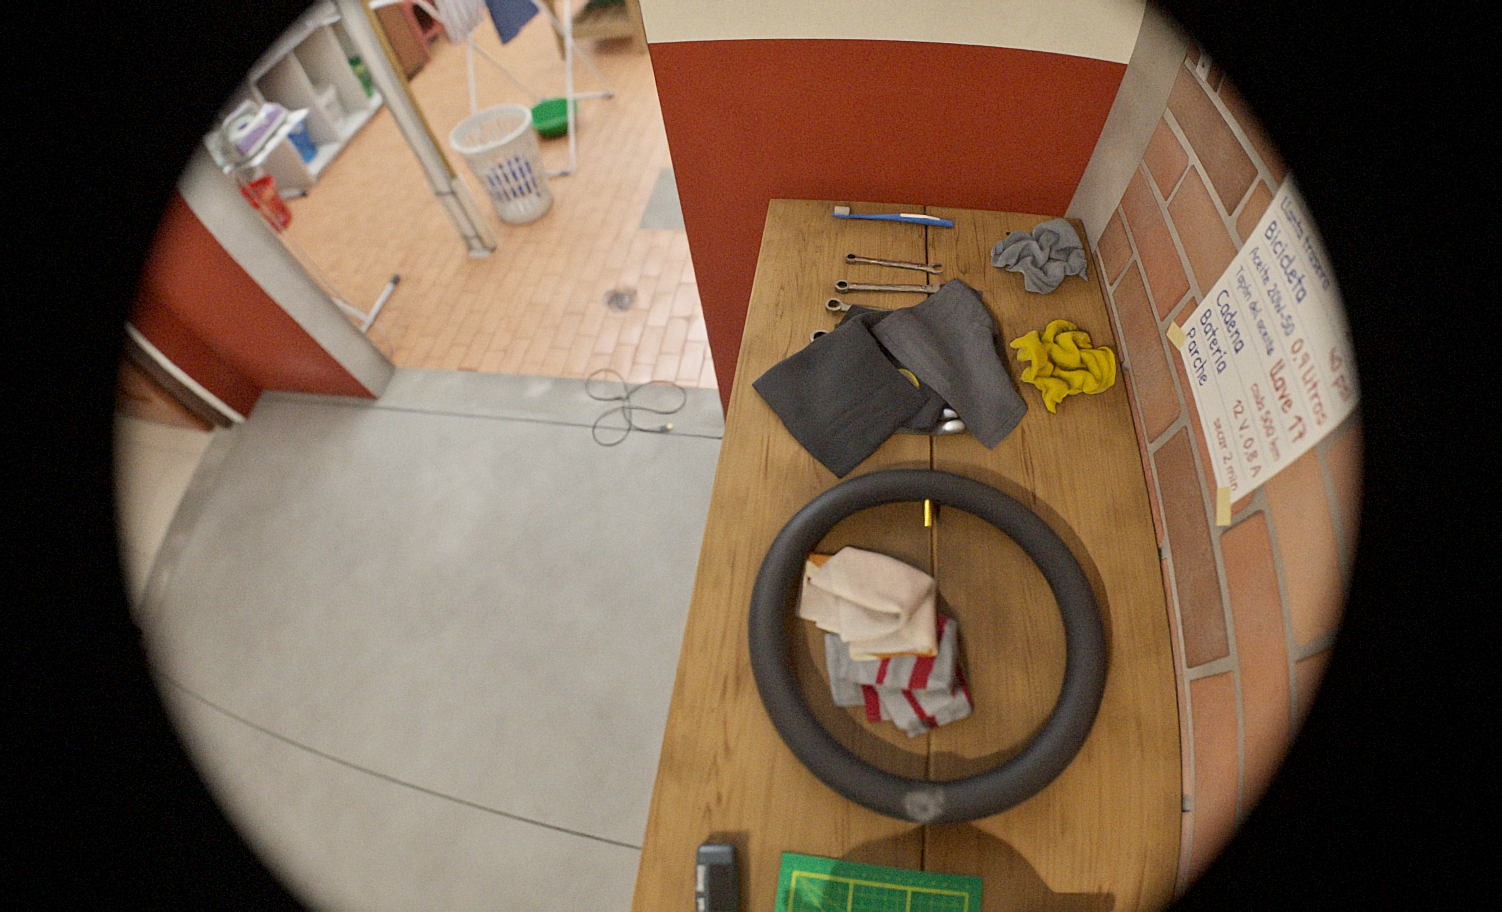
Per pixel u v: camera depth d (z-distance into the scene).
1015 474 0.604
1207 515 0.480
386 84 1.575
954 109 0.757
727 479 0.633
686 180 0.948
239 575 1.607
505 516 1.627
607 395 1.811
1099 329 0.691
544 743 1.309
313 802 1.260
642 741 1.296
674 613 1.441
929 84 0.732
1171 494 0.536
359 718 1.366
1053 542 0.525
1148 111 0.597
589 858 1.176
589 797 1.242
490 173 2.047
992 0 0.614
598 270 2.110
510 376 1.890
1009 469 0.607
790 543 0.550
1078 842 0.428
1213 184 0.474
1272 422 0.393
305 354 1.696
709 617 0.558
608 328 1.955
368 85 3.107
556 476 1.679
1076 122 0.732
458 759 1.302
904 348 0.672
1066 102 0.709
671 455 1.677
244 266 1.317
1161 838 0.417
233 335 1.651
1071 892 0.408
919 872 0.431
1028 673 0.503
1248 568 0.408
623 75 2.910
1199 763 0.423
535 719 1.339
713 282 1.161
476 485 1.689
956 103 0.749
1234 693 0.402
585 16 2.982
